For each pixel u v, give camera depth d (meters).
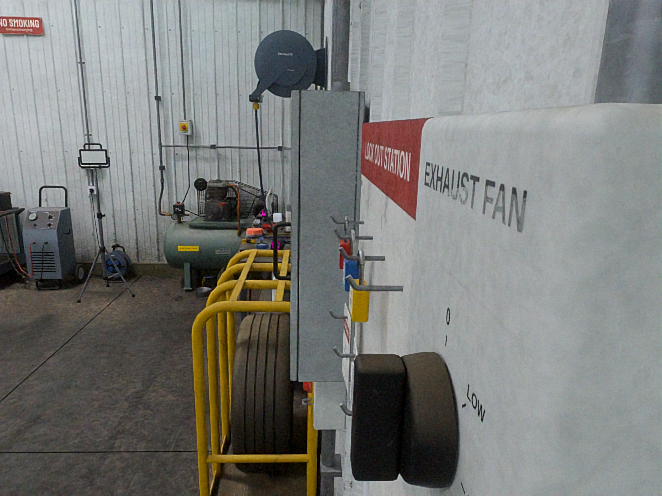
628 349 0.078
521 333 0.090
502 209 0.098
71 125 4.978
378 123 0.635
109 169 5.096
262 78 2.922
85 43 4.789
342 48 0.986
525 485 0.088
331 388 1.244
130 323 4.091
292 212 0.979
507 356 0.096
